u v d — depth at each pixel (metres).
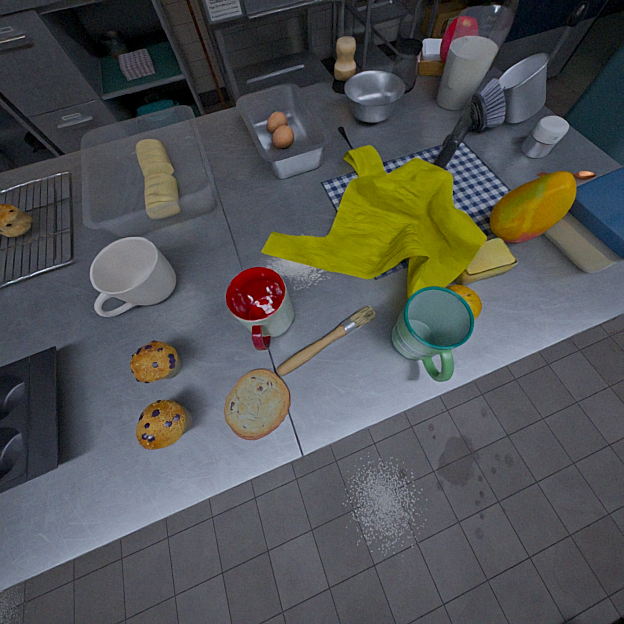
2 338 0.454
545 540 0.999
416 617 0.932
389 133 0.623
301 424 0.378
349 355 0.415
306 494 1.093
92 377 0.420
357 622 0.933
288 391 0.388
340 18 1.524
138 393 0.406
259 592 0.977
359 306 0.448
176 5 1.689
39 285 0.495
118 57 1.617
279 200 0.553
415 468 1.112
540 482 1.073
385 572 0.984
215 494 0.349
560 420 1.159
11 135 1.888
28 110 1.380
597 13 1.812
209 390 0.403
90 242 0.531
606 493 1.048
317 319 0.442
